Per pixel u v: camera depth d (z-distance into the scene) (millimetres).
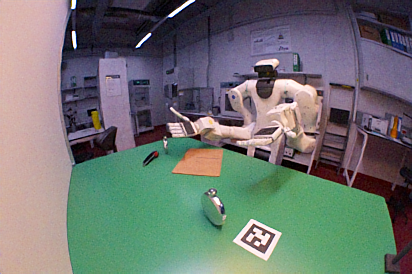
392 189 934
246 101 904
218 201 300
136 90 4291
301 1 1370
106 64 1445
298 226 294
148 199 414
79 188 416
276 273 189
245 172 582
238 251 252
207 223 333
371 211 243
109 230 275
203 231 309
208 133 811
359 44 946
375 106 1171
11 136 73
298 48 1828
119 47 3352
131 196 420
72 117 2684
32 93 163
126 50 3615
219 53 2977
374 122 1034
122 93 1742
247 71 2651
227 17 2502
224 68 3012
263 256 232
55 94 404
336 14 1047
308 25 1530
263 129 459
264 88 699
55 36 243
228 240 282
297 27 1679
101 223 290
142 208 373
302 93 553
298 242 248
